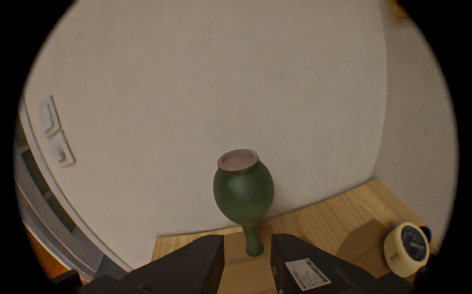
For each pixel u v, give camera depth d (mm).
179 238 342
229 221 374
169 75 213
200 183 311
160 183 299
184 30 183
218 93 239
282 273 58
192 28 184
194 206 338
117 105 217
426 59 110
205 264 61
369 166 371
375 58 224
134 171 279
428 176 173
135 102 222
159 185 301
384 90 263
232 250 295
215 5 169
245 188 168
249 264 259
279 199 362
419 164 201
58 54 130
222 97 243
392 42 181
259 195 172
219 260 79
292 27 197
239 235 328
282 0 171
